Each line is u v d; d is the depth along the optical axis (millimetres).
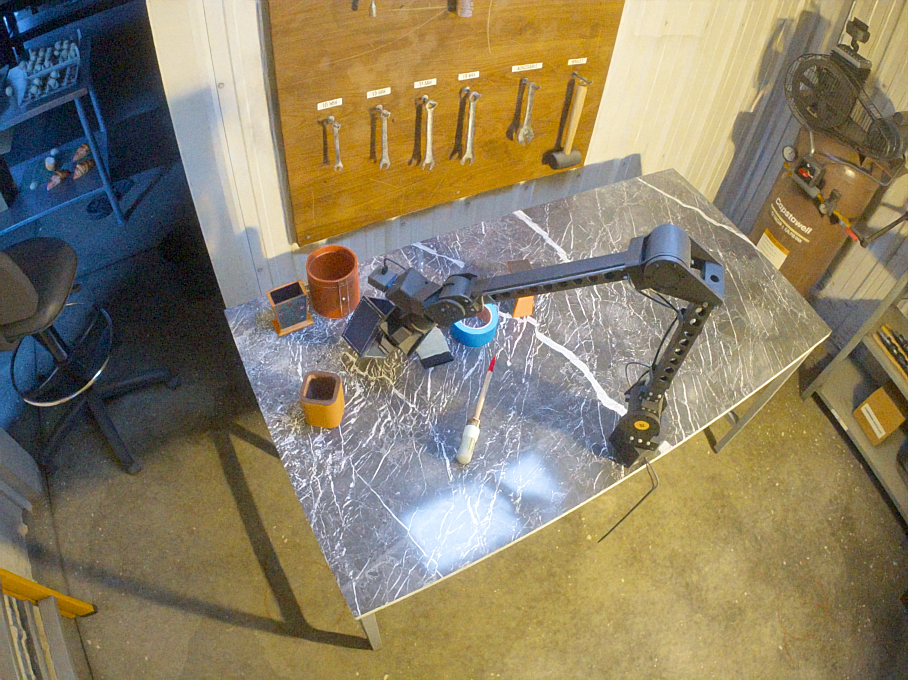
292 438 1190
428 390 1278
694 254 824
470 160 1557
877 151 1483
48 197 2475
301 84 1182
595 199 1710
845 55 1502
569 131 1639
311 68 1162
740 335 1421
